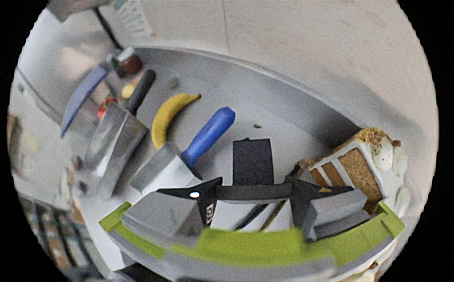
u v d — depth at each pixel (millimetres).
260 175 182
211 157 223
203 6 151
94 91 292
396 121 61
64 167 813
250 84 225
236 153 208
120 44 596
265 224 146
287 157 202
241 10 130
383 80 59
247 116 254
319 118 170
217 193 97
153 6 191
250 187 94
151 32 293
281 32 127
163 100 315
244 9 126
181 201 65
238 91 266
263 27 137
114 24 382
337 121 145
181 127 263
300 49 129
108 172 171
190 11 172
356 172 83
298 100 177
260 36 153
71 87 404
